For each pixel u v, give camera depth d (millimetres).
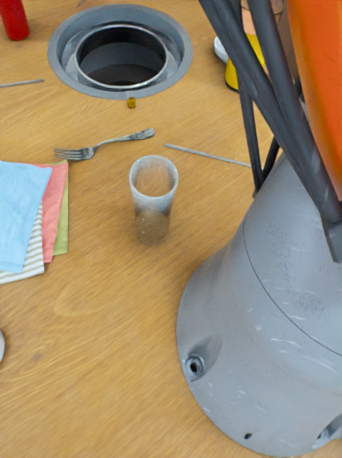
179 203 523
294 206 233
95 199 520
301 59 96
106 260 467
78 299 437
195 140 596
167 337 417
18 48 714
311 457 358
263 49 91
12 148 566
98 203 516
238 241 283
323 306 221
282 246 237
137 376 392
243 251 269
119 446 355
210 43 757
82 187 530
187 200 527
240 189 543
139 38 826
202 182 547
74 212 506
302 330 227
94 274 456
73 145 576
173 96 655
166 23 799
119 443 357
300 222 230
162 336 417
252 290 254
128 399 379
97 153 569
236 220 512
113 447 354
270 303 240
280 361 247
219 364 325
